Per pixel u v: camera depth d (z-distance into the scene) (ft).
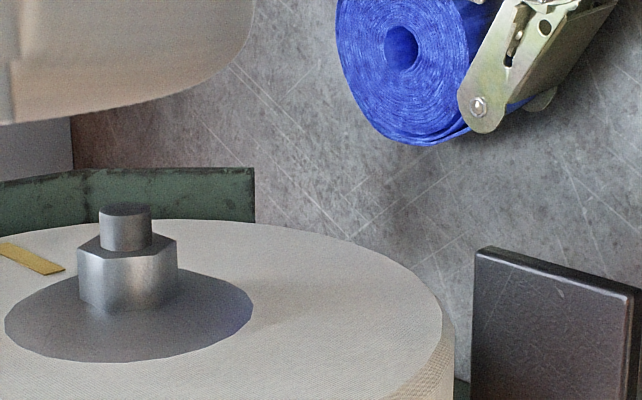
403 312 1.104
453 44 1.261
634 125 1.227
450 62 1.274
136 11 0.204
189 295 1.102
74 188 1.414
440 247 1.478
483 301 1.011
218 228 1.372
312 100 1.606
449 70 1.279
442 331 1.060
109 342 1.007
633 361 0.917
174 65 0.227
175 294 1.103
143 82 0.223
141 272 1.055
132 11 0.202
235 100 1.738
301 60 1.607
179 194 1.429
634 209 1.248
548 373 0.972
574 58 1.233
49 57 0.188
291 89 1.635
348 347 1.021
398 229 1.529
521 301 0.979
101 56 0.200
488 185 1.396
